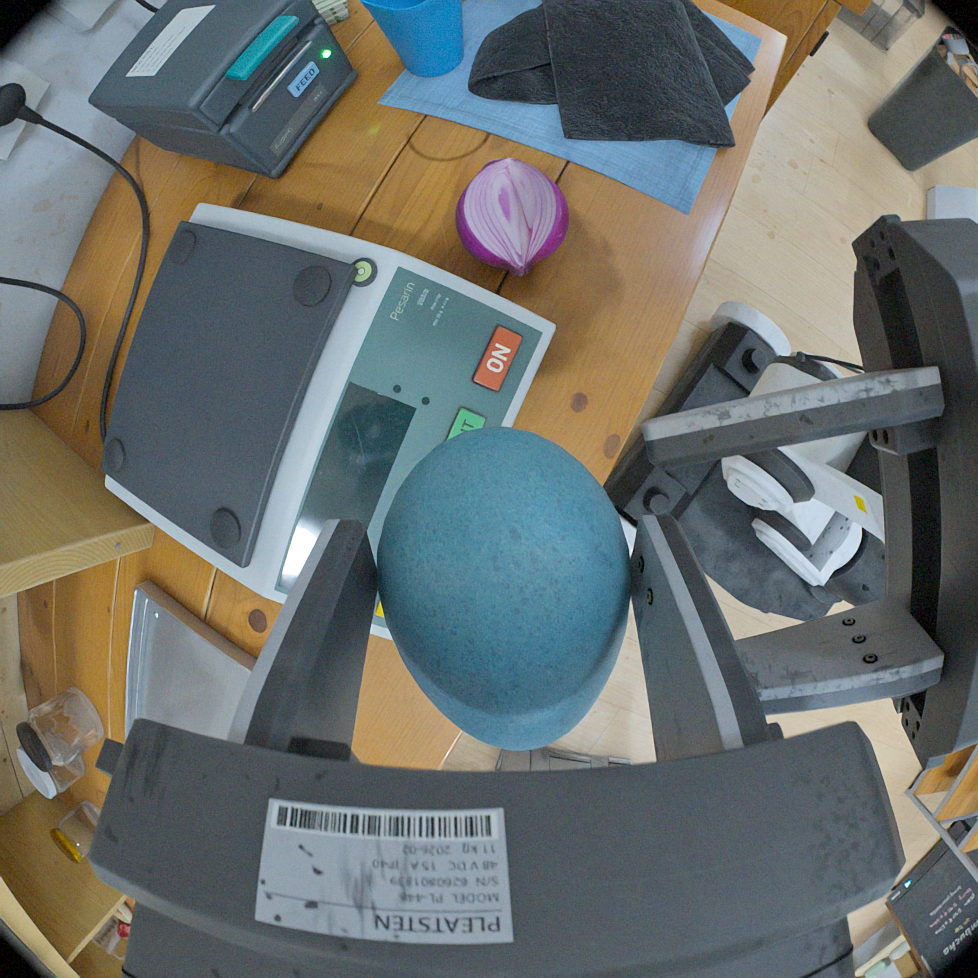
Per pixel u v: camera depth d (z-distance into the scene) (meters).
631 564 0.109
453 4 0.202
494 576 0.083
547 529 0.086
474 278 0.306
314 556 0.091
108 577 0.376
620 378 0.306
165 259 0.245
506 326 0.271
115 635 0.386
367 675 0.352
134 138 0.316
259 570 0.279
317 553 0.092
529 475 0.091
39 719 0.446
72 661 0.406
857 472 0.428
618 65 0.248
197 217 0.254
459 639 0.085
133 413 0.261
